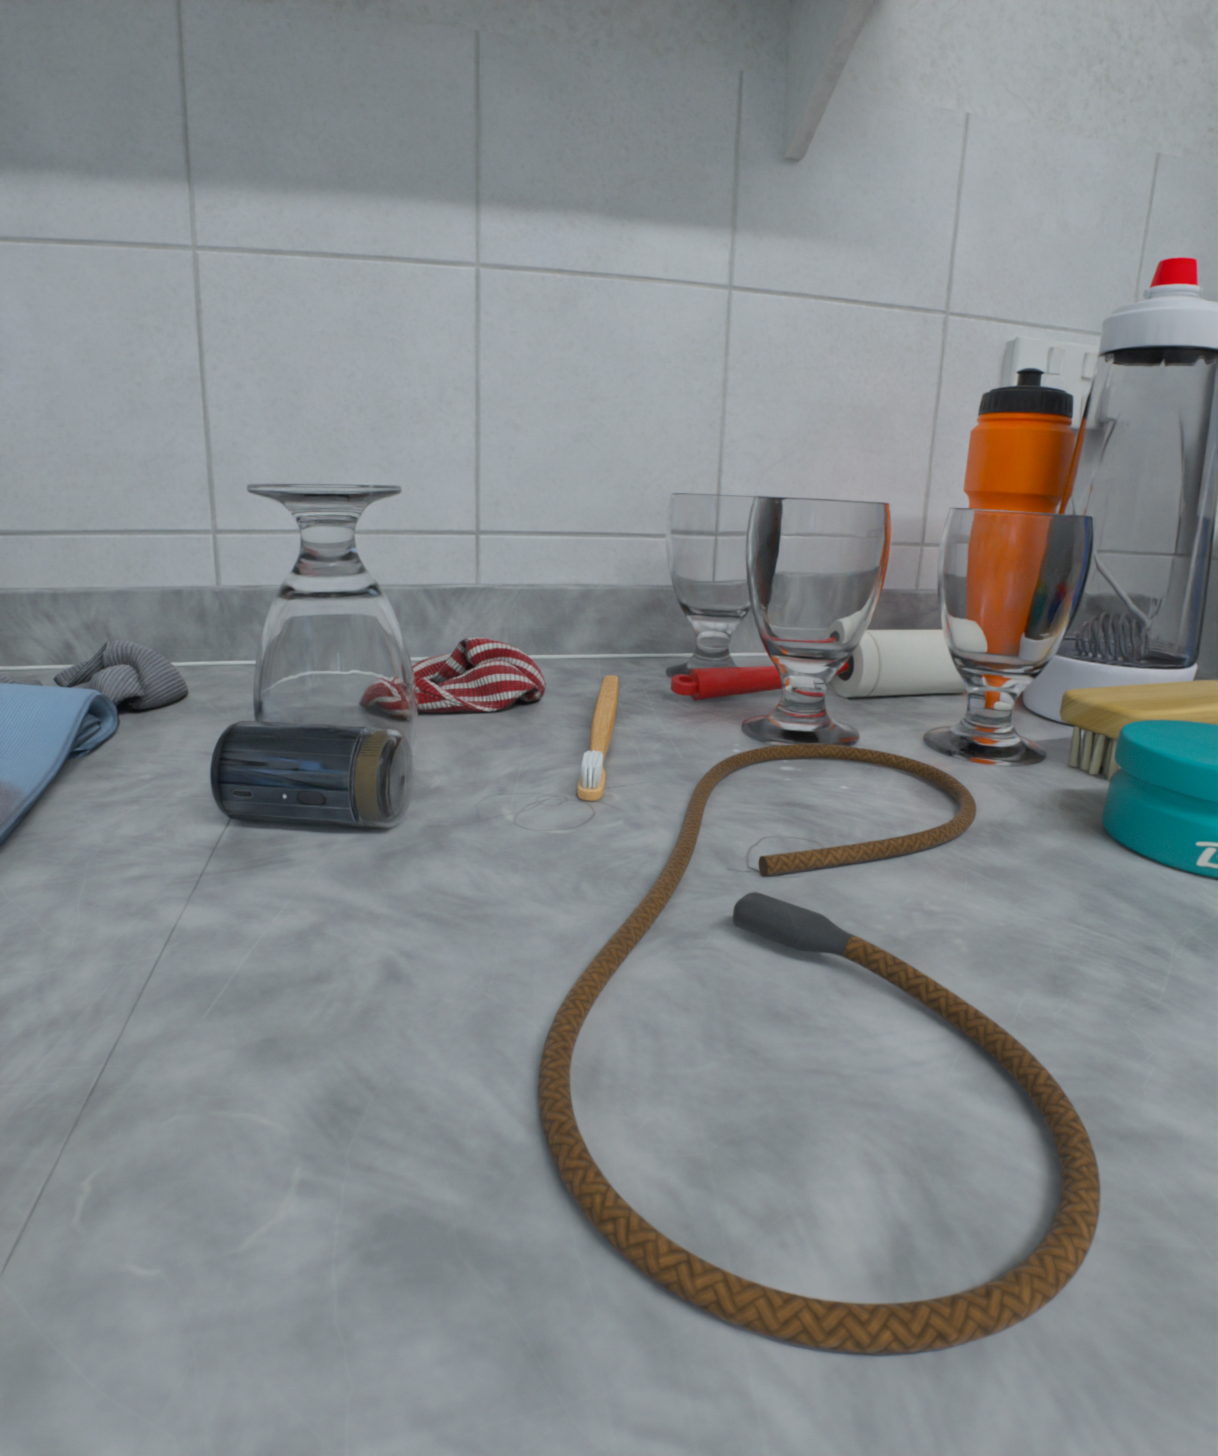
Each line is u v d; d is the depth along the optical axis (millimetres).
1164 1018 230
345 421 619
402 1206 162
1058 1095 188
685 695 560
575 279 626
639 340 650
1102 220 705
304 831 339
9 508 582
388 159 573
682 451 684
